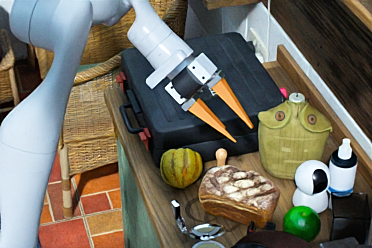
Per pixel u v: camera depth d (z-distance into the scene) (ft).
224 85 4.816
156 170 6.158
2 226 4.033
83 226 9.827
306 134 5.741
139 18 4.741
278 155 5.879
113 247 9.539
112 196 10.261
